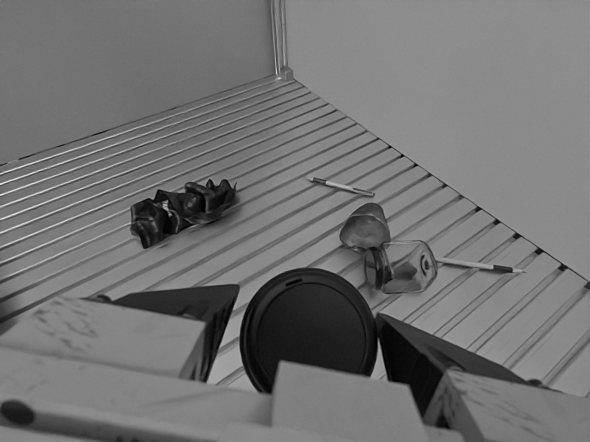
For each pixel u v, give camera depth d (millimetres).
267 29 813
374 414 57
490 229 532
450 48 477
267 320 133
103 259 515
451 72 492
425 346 112
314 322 135
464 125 515
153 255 517
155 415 59
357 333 135
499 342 413
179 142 720
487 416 75
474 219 545
